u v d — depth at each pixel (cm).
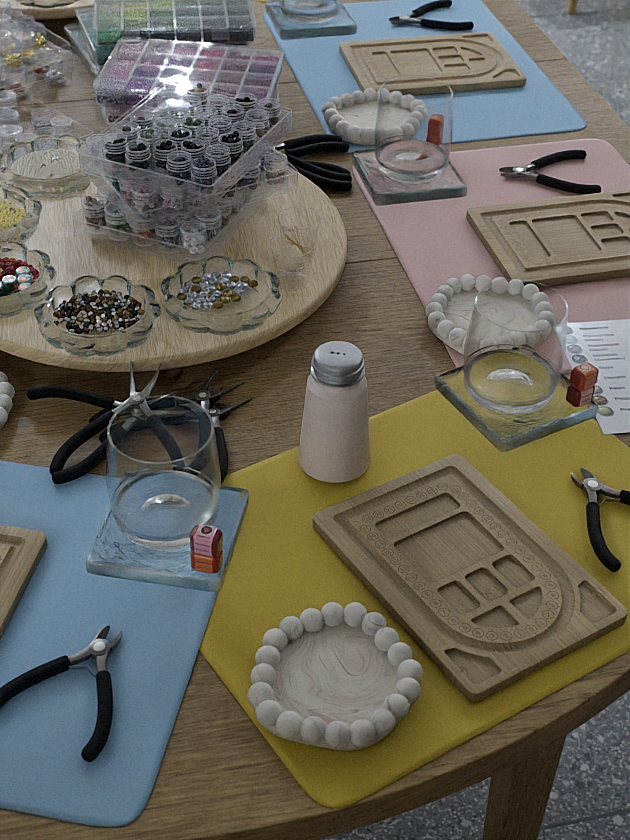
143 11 157.8
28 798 80.7
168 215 123.4
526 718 86.4
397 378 114.0
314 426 100.2
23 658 89.1
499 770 86.2
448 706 86.9
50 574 95.1
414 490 101.8
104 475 103.6
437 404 111.2
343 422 99.3
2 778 81.8
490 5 177.3
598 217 133.9
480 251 129.8
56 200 128.6
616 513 101.5
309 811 80.6
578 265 126.9
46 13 164.3
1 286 114.8
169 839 78.9
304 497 102.0
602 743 176.4
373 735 83.2
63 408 109.8
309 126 149.4
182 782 82.0
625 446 107.6
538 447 107.2
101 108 151.5
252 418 109.4
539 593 93.9
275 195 130.3
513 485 103.6
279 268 120.3
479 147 146.5
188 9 159.3
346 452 101.0
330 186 137.8
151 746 83.9
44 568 95.6
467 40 165.9
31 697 86.6
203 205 124.3
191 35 154.7
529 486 103.6
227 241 123.6
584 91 157.9
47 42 164.9
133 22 156.1
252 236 124.4
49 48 163.6
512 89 157.6
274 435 107.8
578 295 124.3
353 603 91.1
